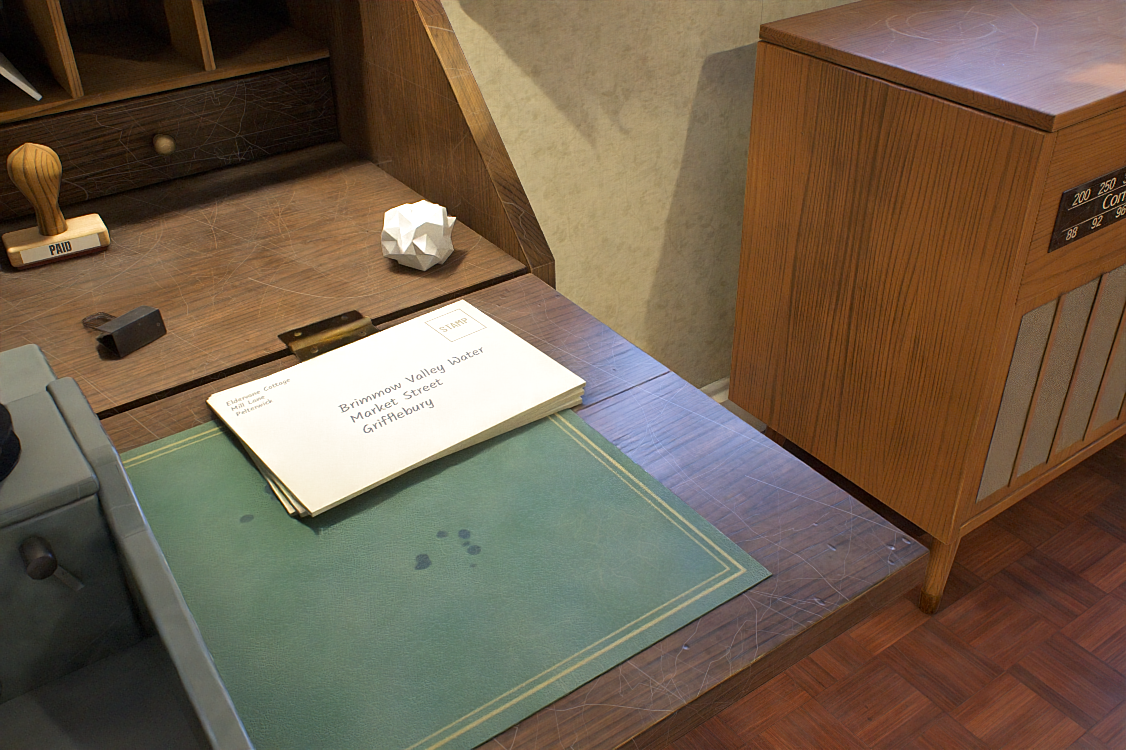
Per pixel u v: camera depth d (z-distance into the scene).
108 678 0.389
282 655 0.421
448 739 0.388
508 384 0.562
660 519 0.486
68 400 0.398
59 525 0.361
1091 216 1.154
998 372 1.204
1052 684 1.349
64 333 0.629
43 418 0.388
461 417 0.538
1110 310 1.302
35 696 0.382
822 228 1.319
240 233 0.738
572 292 1.423
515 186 0.697
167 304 0.656
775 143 1.337
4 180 0.742
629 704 0.401
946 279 1.188
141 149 0.787
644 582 0.453
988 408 1.220
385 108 0.788
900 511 1.372
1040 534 1.581
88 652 0.391
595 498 0.498
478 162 0.698
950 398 1.241
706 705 0.411
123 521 0.366
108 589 0.384
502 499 0.498
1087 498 1.647
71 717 0.374
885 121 1.185
